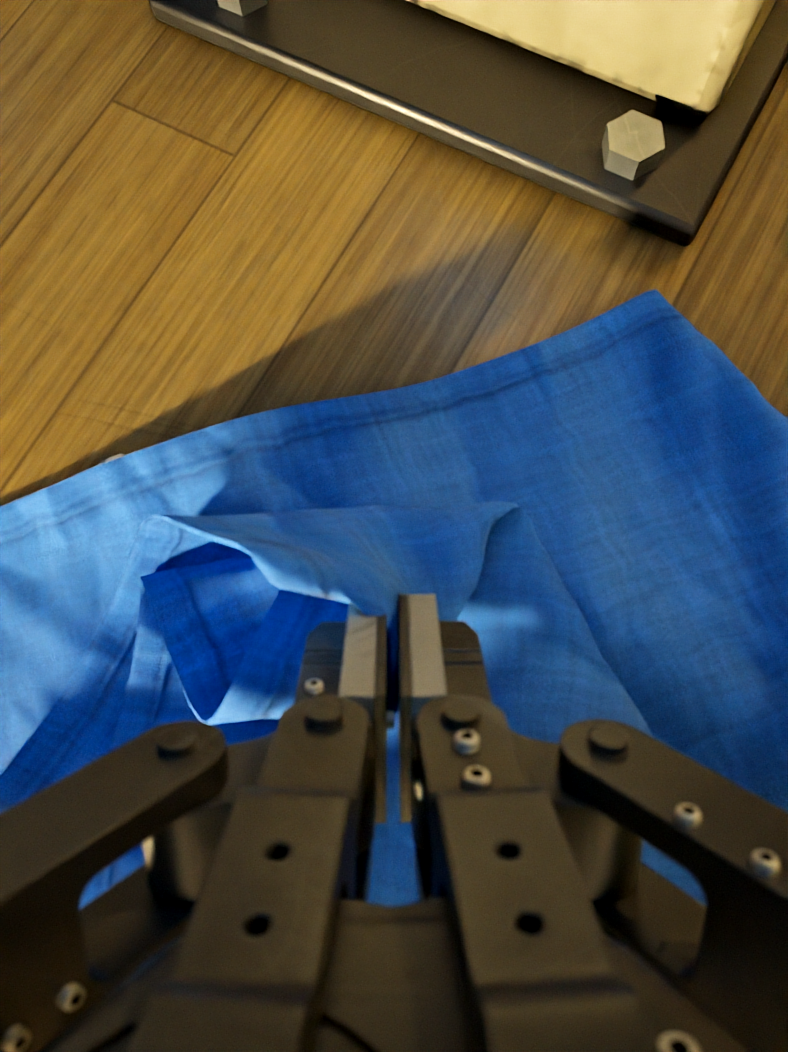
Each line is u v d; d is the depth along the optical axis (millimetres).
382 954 78
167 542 187
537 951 71
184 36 248
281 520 170
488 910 75
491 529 185
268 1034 61
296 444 197
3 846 89
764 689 176
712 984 93
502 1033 61
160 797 97
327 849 82
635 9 202
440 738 108
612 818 100
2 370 219
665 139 223
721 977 92
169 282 225
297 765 102
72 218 231
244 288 224
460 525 175
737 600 183
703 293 219
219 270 225
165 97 242
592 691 167
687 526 193
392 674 143
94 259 228
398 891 165
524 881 78
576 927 73
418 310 220
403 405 208
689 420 202
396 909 84
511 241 225
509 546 185
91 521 200
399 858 167
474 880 78
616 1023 62
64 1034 71
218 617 180
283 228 228
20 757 183
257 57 240
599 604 183
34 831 92
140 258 227
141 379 217
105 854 92
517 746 114
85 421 214
